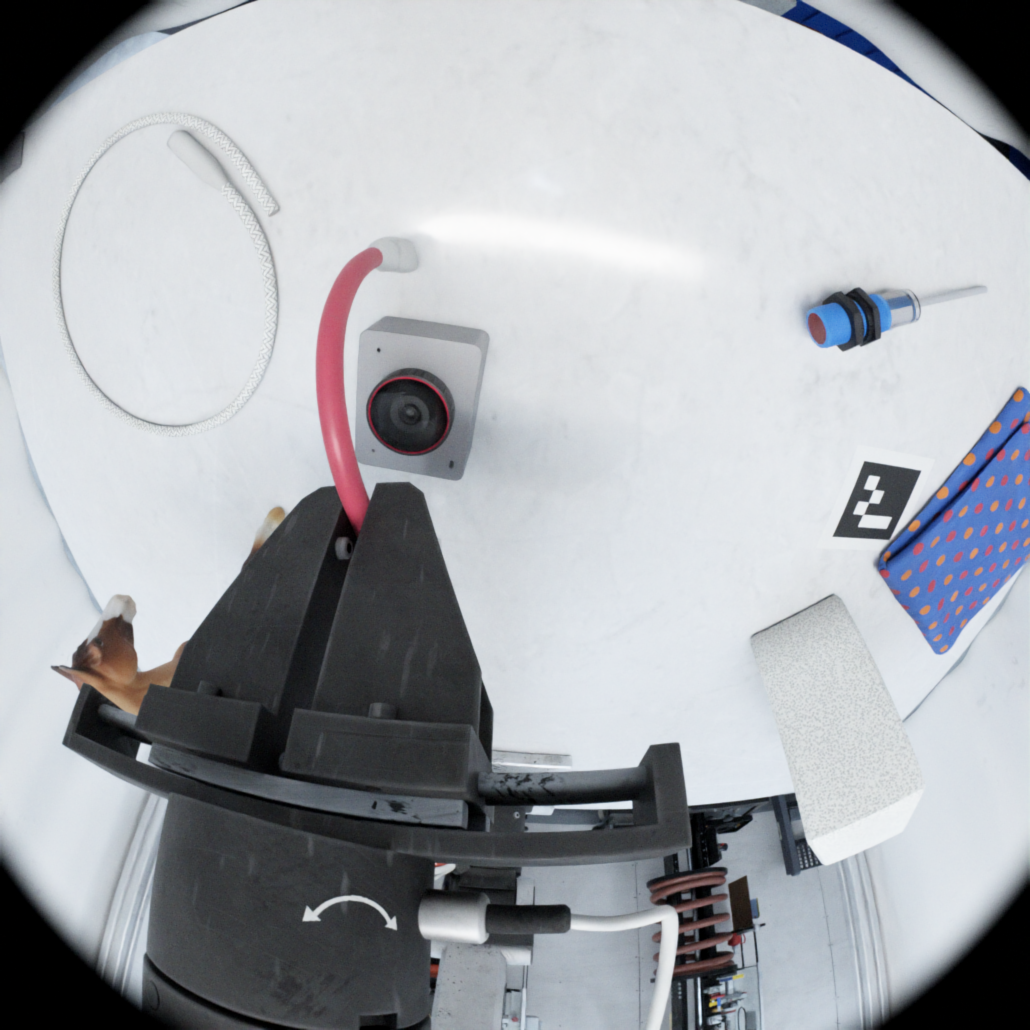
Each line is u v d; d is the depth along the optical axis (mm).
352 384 204
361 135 140
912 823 305
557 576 263
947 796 276
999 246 126
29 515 239
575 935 1705
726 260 164
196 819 52
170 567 282
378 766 69
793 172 137
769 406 199
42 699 236
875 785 163
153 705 75
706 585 263
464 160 147
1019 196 102
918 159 116
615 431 212
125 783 323
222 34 97
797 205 145
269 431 218
